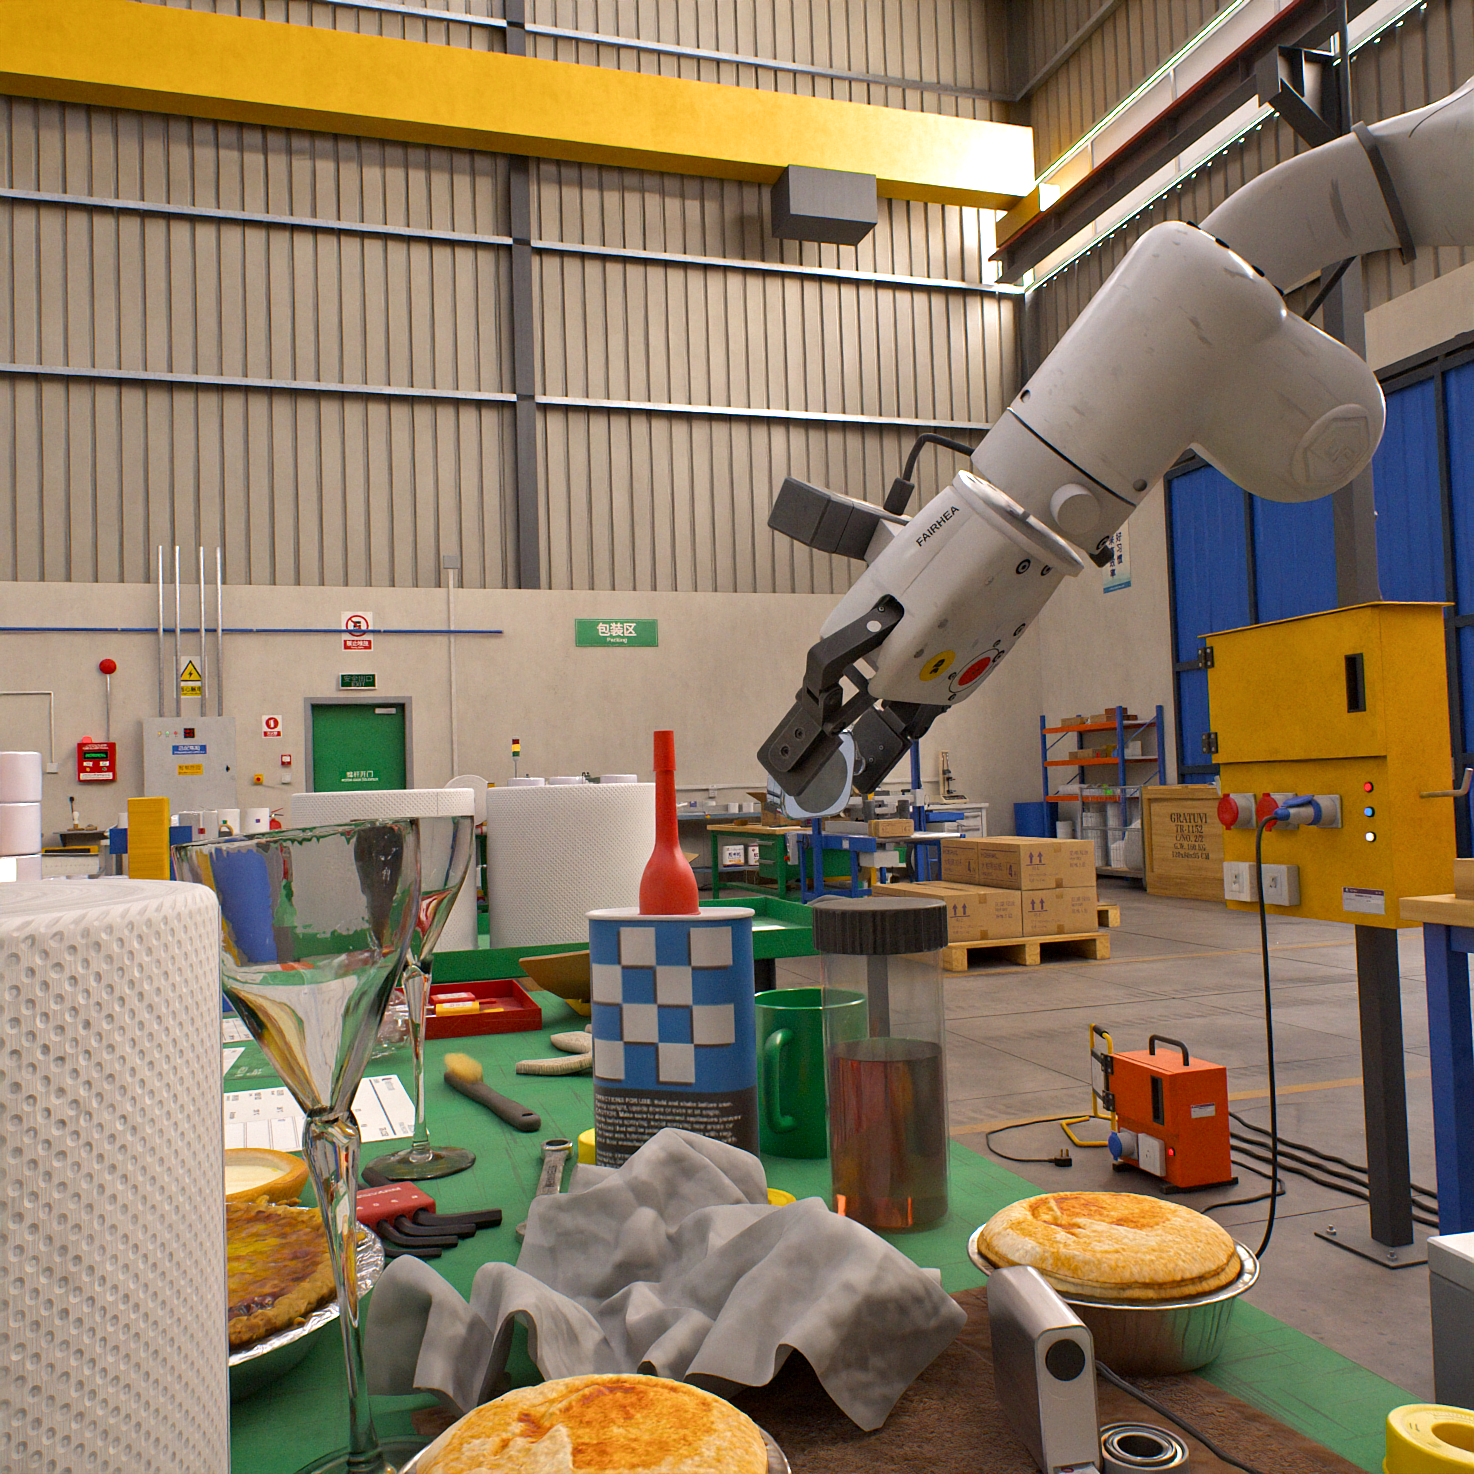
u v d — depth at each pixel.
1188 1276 0.487
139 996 0.280
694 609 13.724
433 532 13.106
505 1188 0.764
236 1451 0.463
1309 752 2.668
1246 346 0.530
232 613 12.329
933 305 14.953
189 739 11.982
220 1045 0.331
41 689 11.802
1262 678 2.800
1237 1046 4.800
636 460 13.786
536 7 13.694
